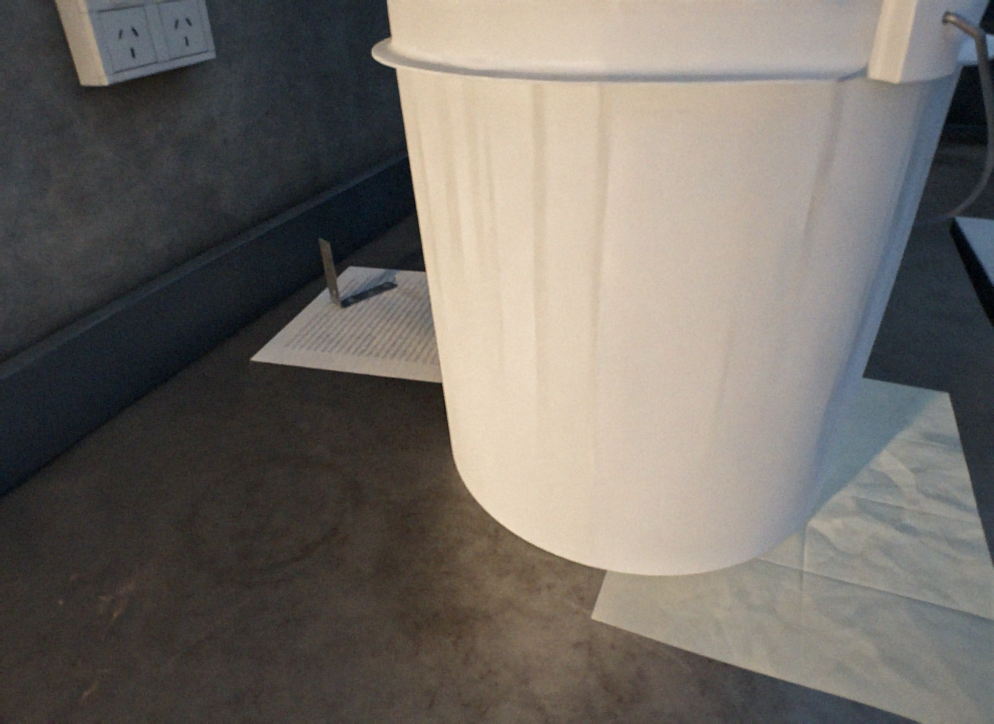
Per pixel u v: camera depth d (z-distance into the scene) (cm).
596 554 37.1
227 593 37.6
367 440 48.8
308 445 48.7
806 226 25.7
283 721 30.9
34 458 47.1
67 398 49.0
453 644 34.1
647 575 37.2
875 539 38.3
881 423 47.4
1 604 37.2
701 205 25.0
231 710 31.4
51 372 47.4
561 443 33.7
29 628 35.7
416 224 87.9
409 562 38.8
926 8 20.7
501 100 25.8
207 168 61.6
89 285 52.5
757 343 28.5
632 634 34.1
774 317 27.9
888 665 31.4
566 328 29.7
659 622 34.5
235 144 64.2
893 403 49.4
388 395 53.7
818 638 33.0
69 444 49.7
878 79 22.7
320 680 32.7
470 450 40.6
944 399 49.3
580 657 33.1
